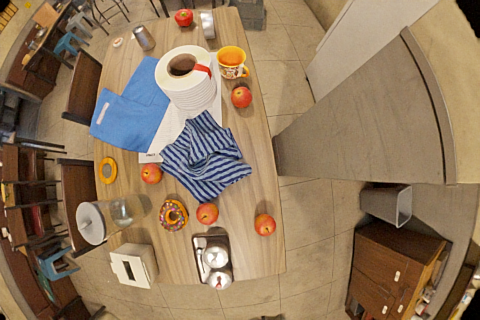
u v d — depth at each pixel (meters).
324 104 0.459
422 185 0.610
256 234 0.447
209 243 0.423
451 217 0.304
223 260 0.382
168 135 0.463
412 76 0.134
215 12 0.499
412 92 0.146
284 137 0.920
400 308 0.349
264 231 0.388
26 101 1.237
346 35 0.573
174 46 0.485
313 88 1.121
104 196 0.450
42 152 1.141
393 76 0.178
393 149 0.225
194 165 0.442
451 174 0.086
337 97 0.384
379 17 0.308
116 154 0.459
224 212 0.451
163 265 0.437
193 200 0.452
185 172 0.393
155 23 0.496
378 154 0.273
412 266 0.410
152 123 0.462
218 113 0.467
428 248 0.392
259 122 0.467
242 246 0.444
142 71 0.467
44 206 1.070
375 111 0.257
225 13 0.498
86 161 0.443
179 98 0.359
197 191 0.438
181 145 0.456
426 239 0.469
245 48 0.484
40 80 0.938
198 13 0.498
